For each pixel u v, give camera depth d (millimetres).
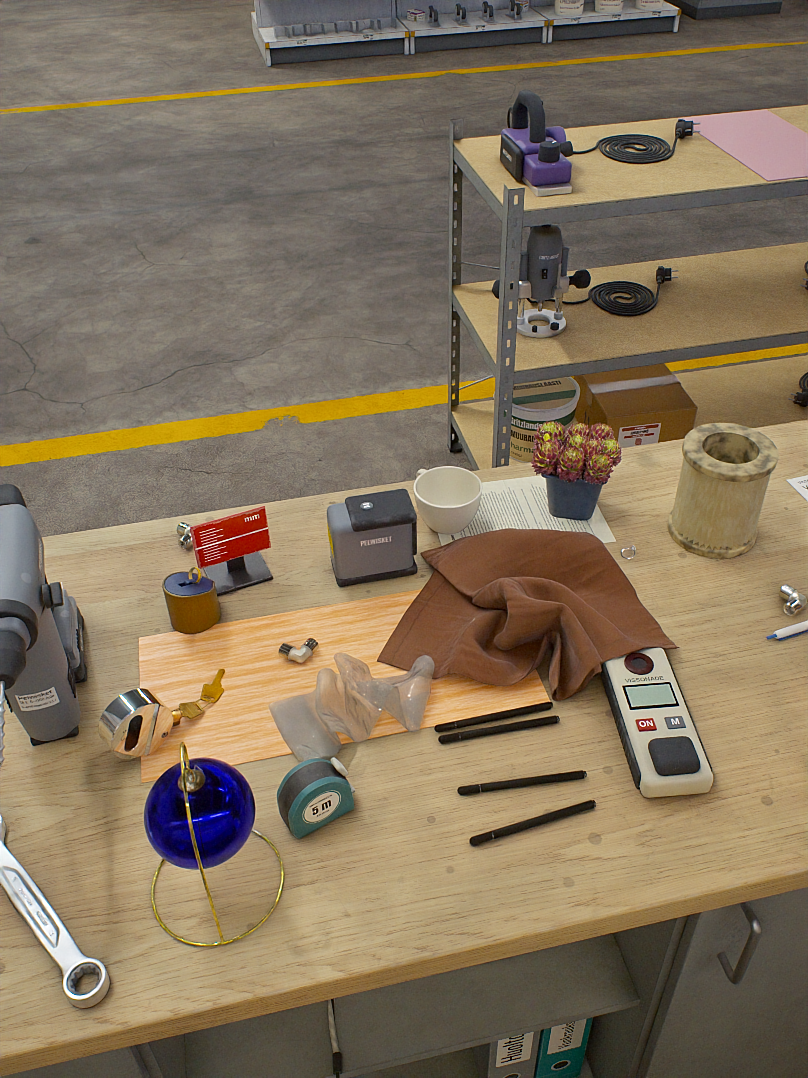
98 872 959
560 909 918
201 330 3716
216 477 2982
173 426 3207
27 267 4193
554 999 1238
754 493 1239
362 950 892
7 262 4238
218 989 867
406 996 1245
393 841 978
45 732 1066
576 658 1101
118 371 3492
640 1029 1256
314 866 958
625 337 2476
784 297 2625
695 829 980
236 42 7127
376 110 5789
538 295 2441
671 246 4205
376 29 6709
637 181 2218
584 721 1089
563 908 919
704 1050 1290
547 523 1358
